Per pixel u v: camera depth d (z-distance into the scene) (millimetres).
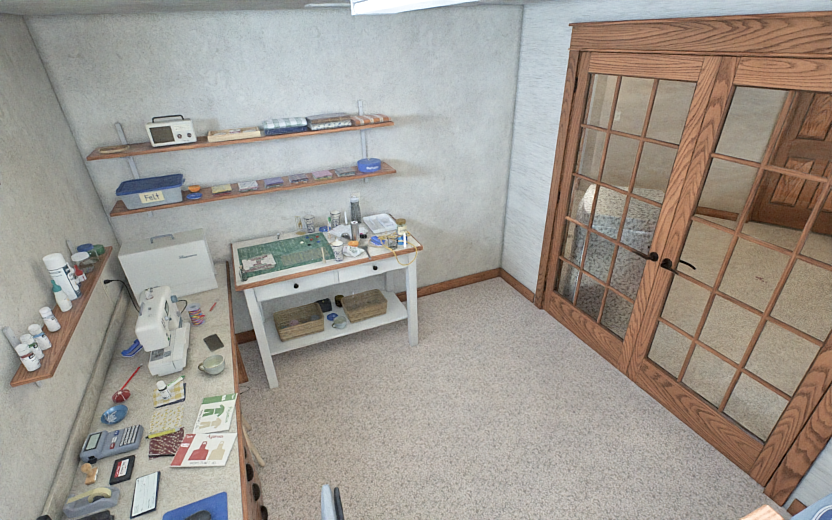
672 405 2637
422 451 2500
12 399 1369
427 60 2998
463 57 3087
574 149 2932
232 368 2083
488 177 3648
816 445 1926
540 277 3588
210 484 1543
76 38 2241
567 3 2713
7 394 1351
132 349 2192
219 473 1581
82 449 1638
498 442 2535
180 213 2829
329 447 2548
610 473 2333
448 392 2899
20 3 1566
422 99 3112
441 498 2244
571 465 2384
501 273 4174
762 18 1750
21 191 1721
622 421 2635
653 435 2537
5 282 1476
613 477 2312
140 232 2787
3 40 1866
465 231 3817
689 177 2220
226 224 2977
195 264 2635
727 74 1949
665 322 2557
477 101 3287
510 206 3802
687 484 2262
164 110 2534
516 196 3684
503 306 3770
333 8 2632
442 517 2156
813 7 1624
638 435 2541
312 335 3154
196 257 2618
